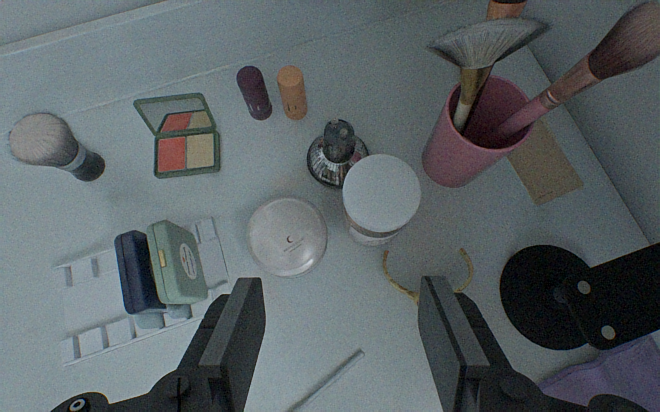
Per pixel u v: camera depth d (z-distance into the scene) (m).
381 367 0.296
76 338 0.299
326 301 0.312
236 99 0.373
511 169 0.346
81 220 0.337
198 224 0.329
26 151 0.278
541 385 0.285
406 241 0.327
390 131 0.360
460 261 0.321
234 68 0.385
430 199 0.338
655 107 0.282
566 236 0.326
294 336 0.304
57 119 0.291
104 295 0.312
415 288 0.314
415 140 0.357
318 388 0.292
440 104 0.368
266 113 0.357
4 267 0.325
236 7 0.321
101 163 0.346
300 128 0.362
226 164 0.352
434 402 0.288
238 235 0.330
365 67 0.383
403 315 0.308
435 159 0.309
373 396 0.290
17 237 0.333
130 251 0.253
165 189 0.345
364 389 0.291
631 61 0.169
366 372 0.295
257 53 0.383
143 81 0.365
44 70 0.315
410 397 0.289
